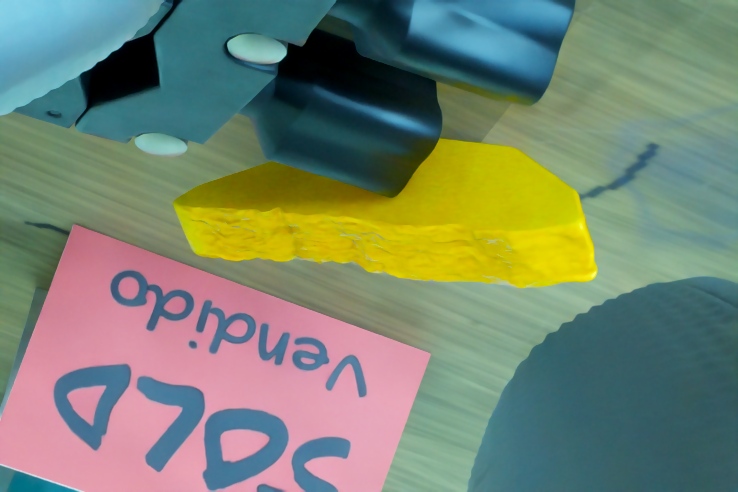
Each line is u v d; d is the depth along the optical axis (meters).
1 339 0.535
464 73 0.265
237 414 0.442
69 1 0.082
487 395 0.469
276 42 0.251
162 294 0.437
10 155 0.405
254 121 0.305
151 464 0.438
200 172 0.387
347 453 0.447
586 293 0.393
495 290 0.404
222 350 0.440
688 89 0.304
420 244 0.313
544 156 0.339
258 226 0.338
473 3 0.263
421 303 0.423
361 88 0.299
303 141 0.302
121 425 0.436
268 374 0.443
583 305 0.399
